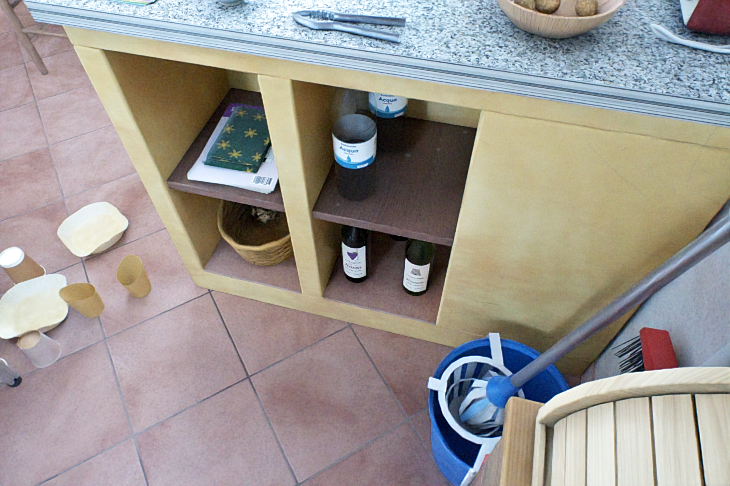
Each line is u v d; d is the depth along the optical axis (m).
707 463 0.310
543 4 0.746
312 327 1.441
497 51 0.718
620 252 0.939
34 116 2.009
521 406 0.475
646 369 0.826
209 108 1.283
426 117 1.277
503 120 0.782
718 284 0.788
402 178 1.159
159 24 0.786
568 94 0.697
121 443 1.254
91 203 1.730
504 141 0.812
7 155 1.876
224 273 1.419
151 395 1.326
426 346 1.403
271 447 1.245
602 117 0.733
